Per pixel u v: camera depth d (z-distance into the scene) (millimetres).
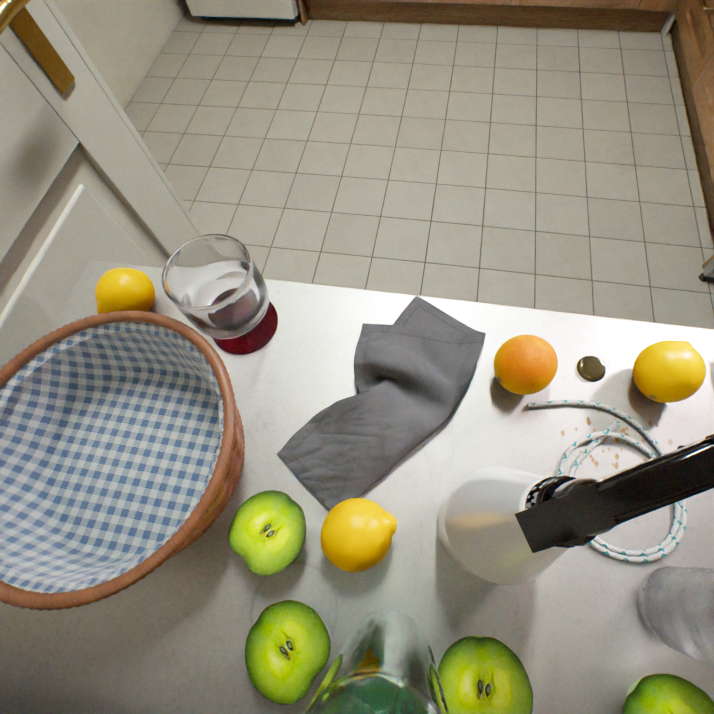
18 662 369
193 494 412
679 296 1464
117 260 794
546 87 1958
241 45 2229
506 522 226
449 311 494
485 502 257
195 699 352
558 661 350
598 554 382
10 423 395
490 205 1676
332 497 408
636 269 1519
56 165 636
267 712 346
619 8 1980
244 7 2192
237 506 416
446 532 321
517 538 220
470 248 1594
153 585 390
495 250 1584
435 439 433
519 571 257
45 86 602
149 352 444
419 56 2106
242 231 1687
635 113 1856
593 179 1707
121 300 465
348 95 2007
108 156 732
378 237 1638
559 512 158
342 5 2210
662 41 2061
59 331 401
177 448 432
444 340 476
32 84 584
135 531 400
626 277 1507
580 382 450
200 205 1759
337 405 438
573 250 1567
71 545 392
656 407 435
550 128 1843
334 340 486
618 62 2009
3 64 543
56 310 676
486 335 479
